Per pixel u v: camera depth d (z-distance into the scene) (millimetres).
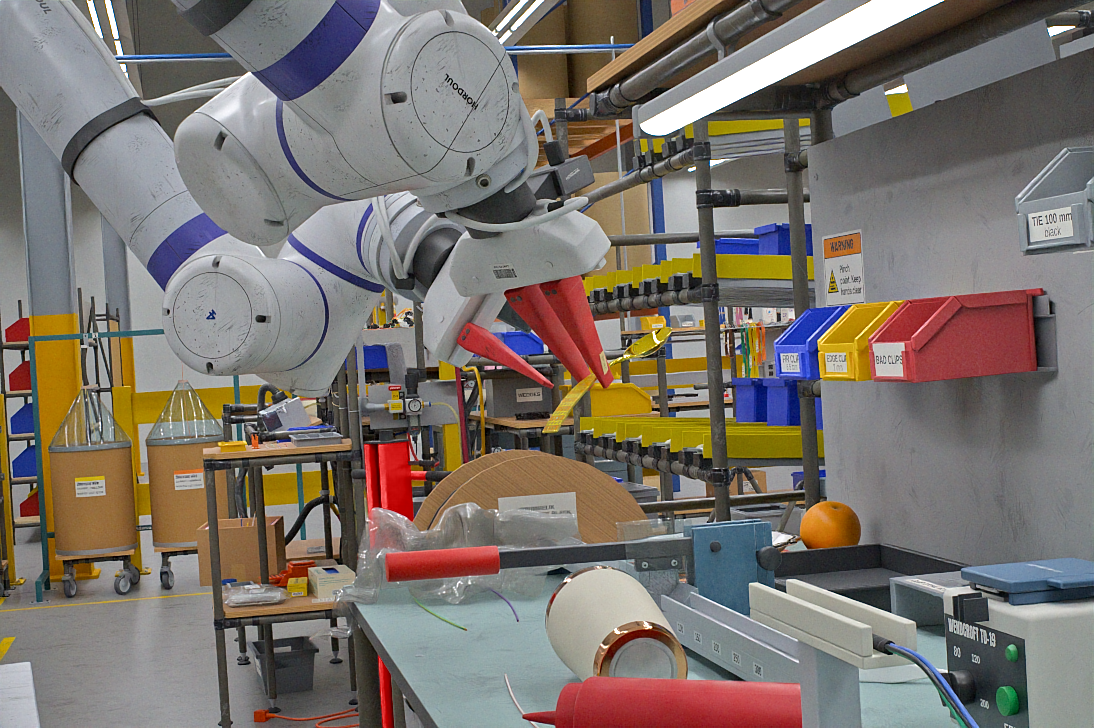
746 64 1489
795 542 1889
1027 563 1087
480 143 973
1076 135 1466
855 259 1970
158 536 8742
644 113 1825
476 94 972
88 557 8585
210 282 1352
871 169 1909
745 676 1257
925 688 1239
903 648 756
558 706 1064
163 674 6336
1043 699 995
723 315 7769
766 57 1443
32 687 1617
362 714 2000
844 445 2041
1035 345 1539
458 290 1281
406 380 5326
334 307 1477
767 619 896
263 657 5797
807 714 850
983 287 1657
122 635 7318
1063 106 1484
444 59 958
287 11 930
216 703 5740
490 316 1405
